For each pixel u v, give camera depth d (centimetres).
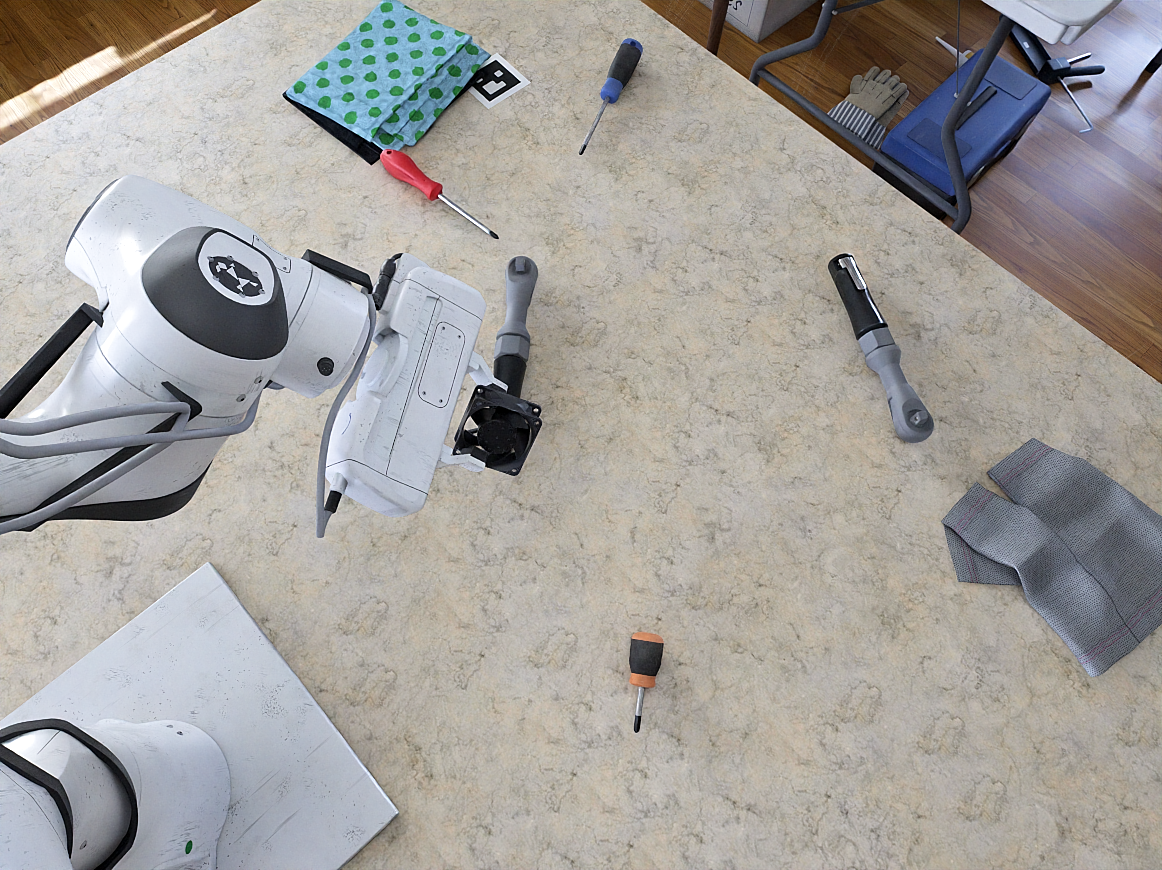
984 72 150.1
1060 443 91.9
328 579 85.0
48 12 226.4
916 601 84.4
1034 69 218.7
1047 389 94.7
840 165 108.2
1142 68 220.3
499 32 117.9
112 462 44.4
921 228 104.0
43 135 109.4
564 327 97.7
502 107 112.0
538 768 77.6
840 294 98.1
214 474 89.7
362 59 111.2
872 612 83.9
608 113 111.7
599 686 80.7
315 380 57.3
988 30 225.9
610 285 100.2
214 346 44.5
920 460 90.9
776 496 89.0
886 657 82.1
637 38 117.6
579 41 117.3
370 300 61.5
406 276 64.5
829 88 216.6
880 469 90.4
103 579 84.8
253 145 108.9
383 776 77.3
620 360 95.9
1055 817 76.2
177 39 222.4
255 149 108.6
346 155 108.3
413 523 87.5
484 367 68.1
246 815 74.9
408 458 61.0
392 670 81.2
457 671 81.2
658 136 110.0
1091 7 123.7
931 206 192.3
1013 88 192.4
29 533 86.8
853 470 90.4
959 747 78.6
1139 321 187.5
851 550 86.6
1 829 42.6
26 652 81.7
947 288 100.3
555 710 79.8
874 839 75.3
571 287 100.0
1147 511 86.9
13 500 42.2
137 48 220.9
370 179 106.7
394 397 61.5
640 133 110.2
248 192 105.7
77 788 53.5
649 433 92.0
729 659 81.9
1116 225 198.7
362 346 58.8
